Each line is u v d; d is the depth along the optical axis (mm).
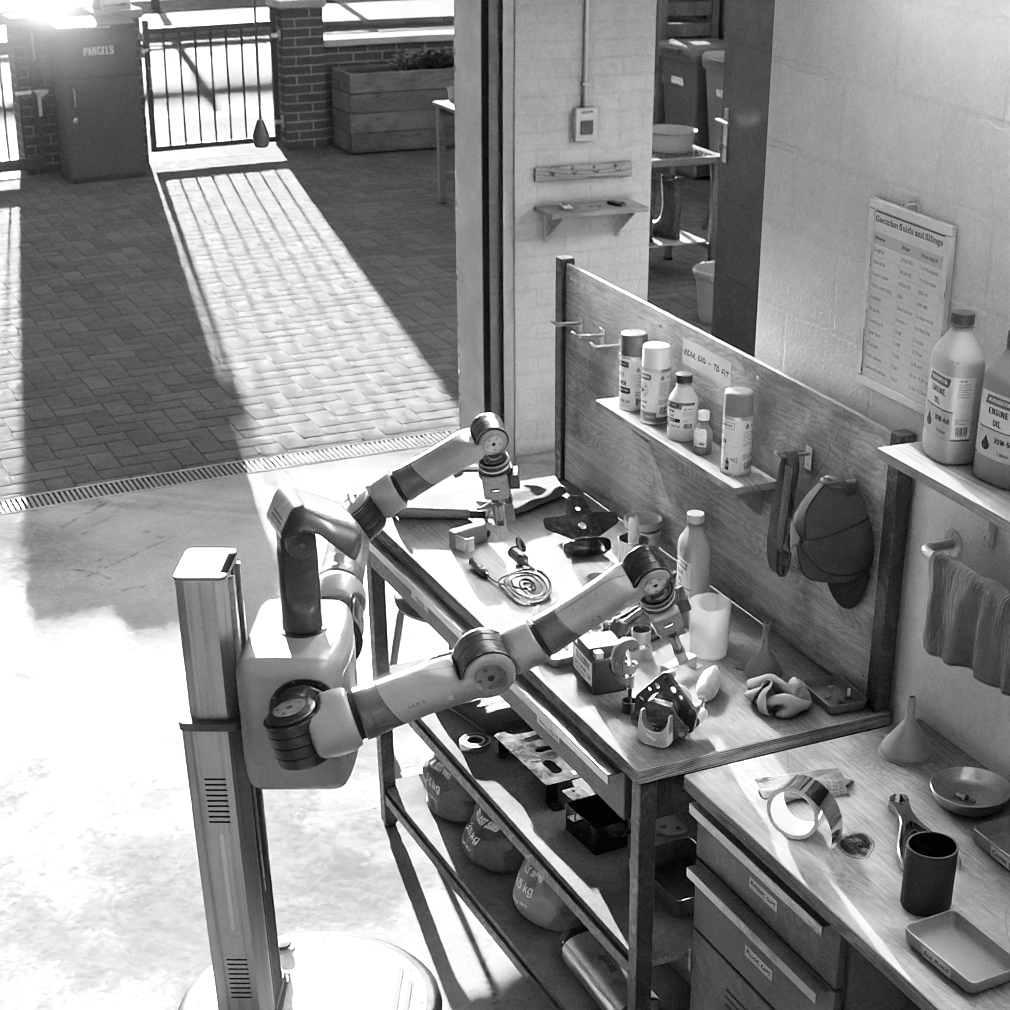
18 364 7817
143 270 9285
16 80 11132
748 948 3107
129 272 9238
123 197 10848
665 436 3673
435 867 4439
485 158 6283
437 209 10722
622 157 6565
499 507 3632
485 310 6587
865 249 3102
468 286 6657
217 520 6291
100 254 9575
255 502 6451
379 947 3690
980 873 2876
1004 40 2652
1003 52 2661
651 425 3729
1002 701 3089
